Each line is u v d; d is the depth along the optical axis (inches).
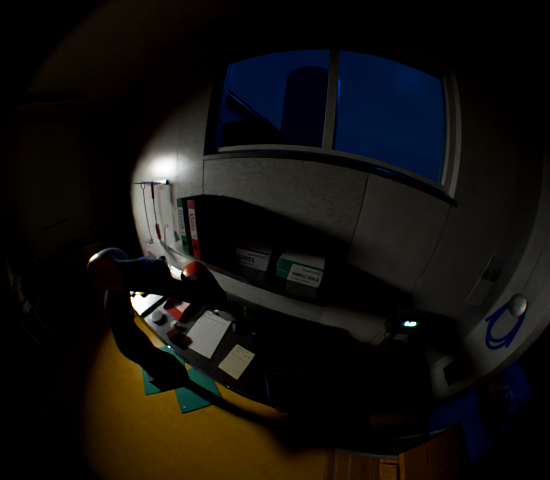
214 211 27.61
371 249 23.92
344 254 26.17
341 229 24.66
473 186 10.44
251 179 26.58
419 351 27.73
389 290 25.28
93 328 30.24
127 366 26.99
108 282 9.89
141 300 30.33
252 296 39.33
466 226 13.70
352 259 25.96
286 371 21.90
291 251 26.41
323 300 20.21
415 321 19.53
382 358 34.02
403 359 20.24
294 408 14.85
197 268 18.23
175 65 17.21
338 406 28.66
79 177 33.18
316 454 13.24
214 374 19.18
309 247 28.09
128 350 11.98
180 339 24.03
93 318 34.61
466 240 14.37
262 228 29.92
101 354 23.15
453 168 12.60
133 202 48.28
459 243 15.45
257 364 22.94
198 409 25.04
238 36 11.46
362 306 29.01
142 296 31.52
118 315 11.86
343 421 22.69
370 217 22.01
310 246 27.94
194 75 18.69
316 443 17.35
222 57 15.78
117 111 32.13
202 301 16.61
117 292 12.91
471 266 14.73
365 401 29.72
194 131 25.80
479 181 9.19
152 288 14.12
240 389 17.49
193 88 20.63
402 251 21.66
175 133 27.48
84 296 41.02
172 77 19.55
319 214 25.04
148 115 27.52
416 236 19.62
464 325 18.01
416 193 17.17
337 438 17.89
